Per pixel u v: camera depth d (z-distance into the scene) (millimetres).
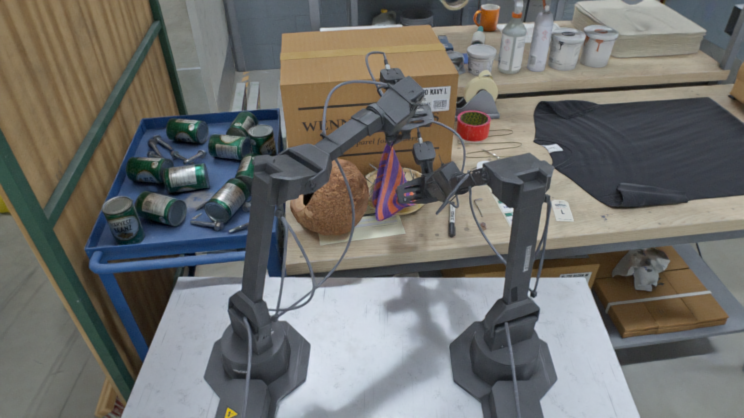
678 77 1962
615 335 1874
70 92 1349
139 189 1500
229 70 3808
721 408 1857
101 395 1641
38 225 1092
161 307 1917
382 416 973
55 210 1176
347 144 936
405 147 1466
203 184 1463
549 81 1905
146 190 1496
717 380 1947
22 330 2167
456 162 1570
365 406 990
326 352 1086
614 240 1341
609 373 1037
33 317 2221
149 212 1344
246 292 952
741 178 1486
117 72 1687
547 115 1778
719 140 1645
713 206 1394
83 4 1468
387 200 1329
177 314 1168
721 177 1490
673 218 1358
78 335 2146
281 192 853
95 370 2015
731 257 2455
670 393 1909
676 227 1341
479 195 1443
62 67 1316
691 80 1978
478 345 996
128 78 1713
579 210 1388
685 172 1510
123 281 1590
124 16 1790
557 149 1609
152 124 1756
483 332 1020
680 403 1877
